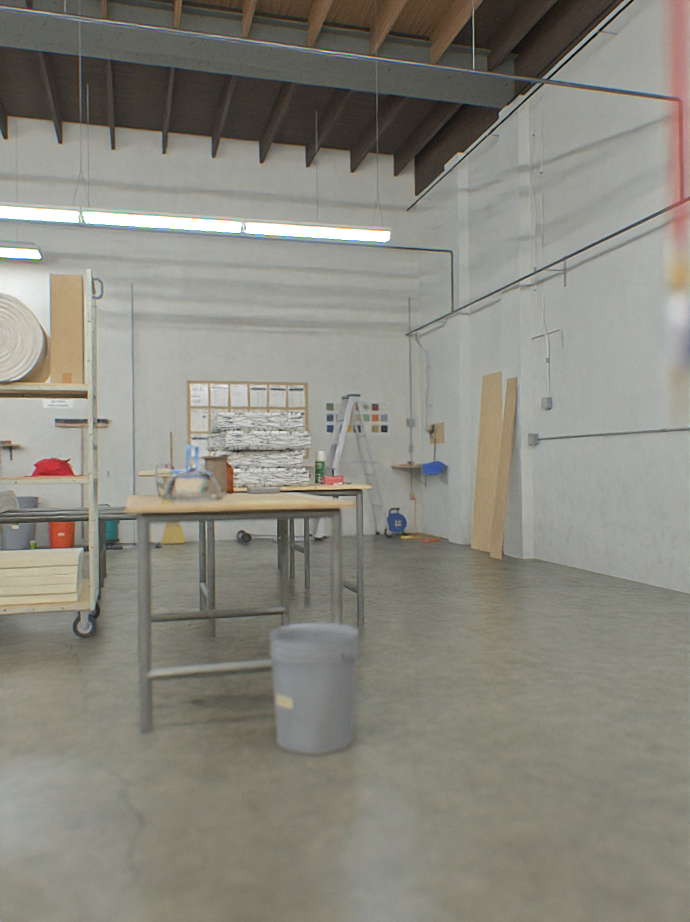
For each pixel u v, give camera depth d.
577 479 6.861
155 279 9.653
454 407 9.165
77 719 2.892
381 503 9.844
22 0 6.576
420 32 7.489
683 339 0.854
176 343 9.717
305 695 2.505
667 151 5.671
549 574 6.501
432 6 7.065
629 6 6.085
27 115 9.192
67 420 9.290
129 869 1.811
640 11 5.955
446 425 9.711
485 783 2.276
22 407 9.232
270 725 2.803
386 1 6.920
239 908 1.647
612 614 4.772
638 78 5.986
